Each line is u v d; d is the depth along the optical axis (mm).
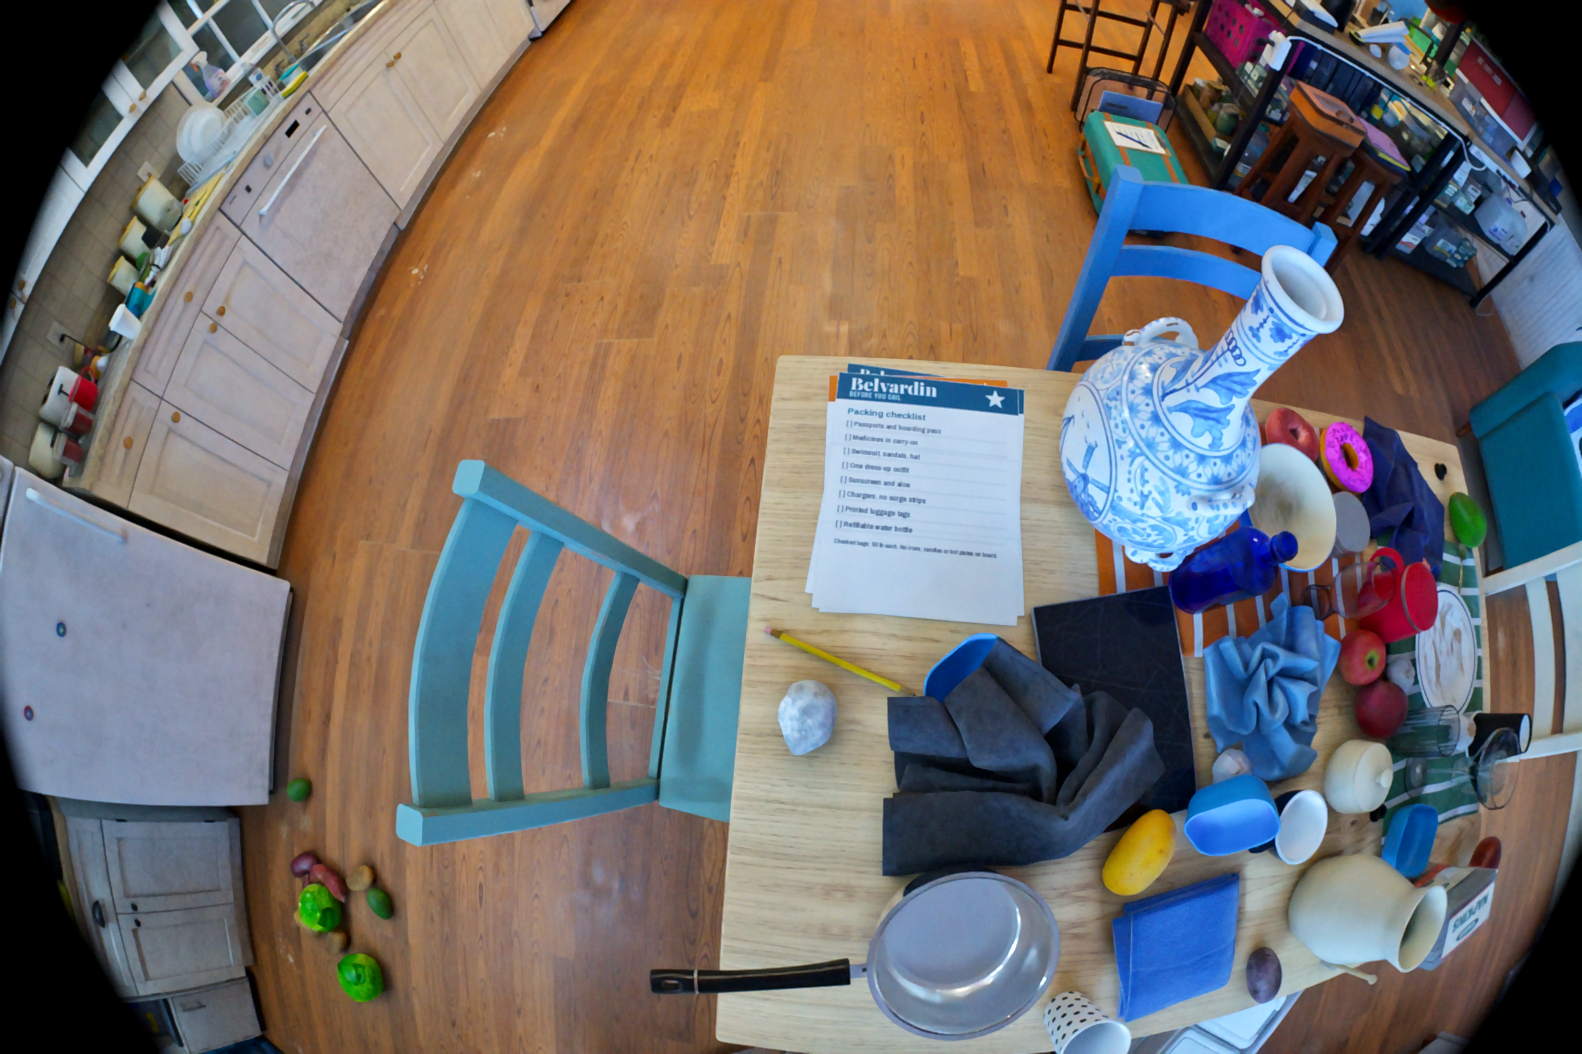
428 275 1846
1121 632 553
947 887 500
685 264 1706
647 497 1480
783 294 1637
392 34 1406
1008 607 583
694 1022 1079
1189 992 416
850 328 1583
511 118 2146
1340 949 326
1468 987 630
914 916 493
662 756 892
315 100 1199
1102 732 498
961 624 583
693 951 1140
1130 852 452
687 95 2026
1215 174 1591
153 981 525
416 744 440
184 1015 595
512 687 588
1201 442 413
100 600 660
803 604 602
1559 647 977
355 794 1289
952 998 450
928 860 500
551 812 591
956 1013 424
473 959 1138
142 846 752
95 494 715
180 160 956
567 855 1225
